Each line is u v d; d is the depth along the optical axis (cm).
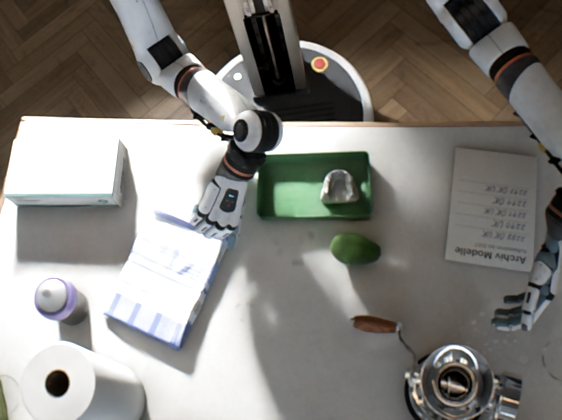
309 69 206.7
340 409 102.8
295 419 103.9
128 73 257.1
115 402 99.2
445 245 112.4
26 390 94.5
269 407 106.2
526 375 96.7
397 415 99.6
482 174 116.7
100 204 134.8
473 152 119.4
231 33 253.6
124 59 261.3
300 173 127.9
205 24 259.4
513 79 96.9
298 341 111.0
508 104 206.5
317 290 114.9
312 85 203.4
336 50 236.5
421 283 110.2
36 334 124.8
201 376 112.2
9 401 118.7
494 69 100.3
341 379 105.4
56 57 271.5
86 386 92.6
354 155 125.4
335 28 241.6
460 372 89.0
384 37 233.7
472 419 94.9
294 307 114.4
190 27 260.7
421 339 105.1
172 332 116.3
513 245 108.2
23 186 136.8
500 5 102.8
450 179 118.6
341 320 110.8
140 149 141.2
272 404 106.3
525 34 217.8
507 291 104.9
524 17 221.3
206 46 253.7
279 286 117.3
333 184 123.2
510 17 222.9
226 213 113.0
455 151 120.6
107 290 126.0
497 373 98.3
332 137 130.3
